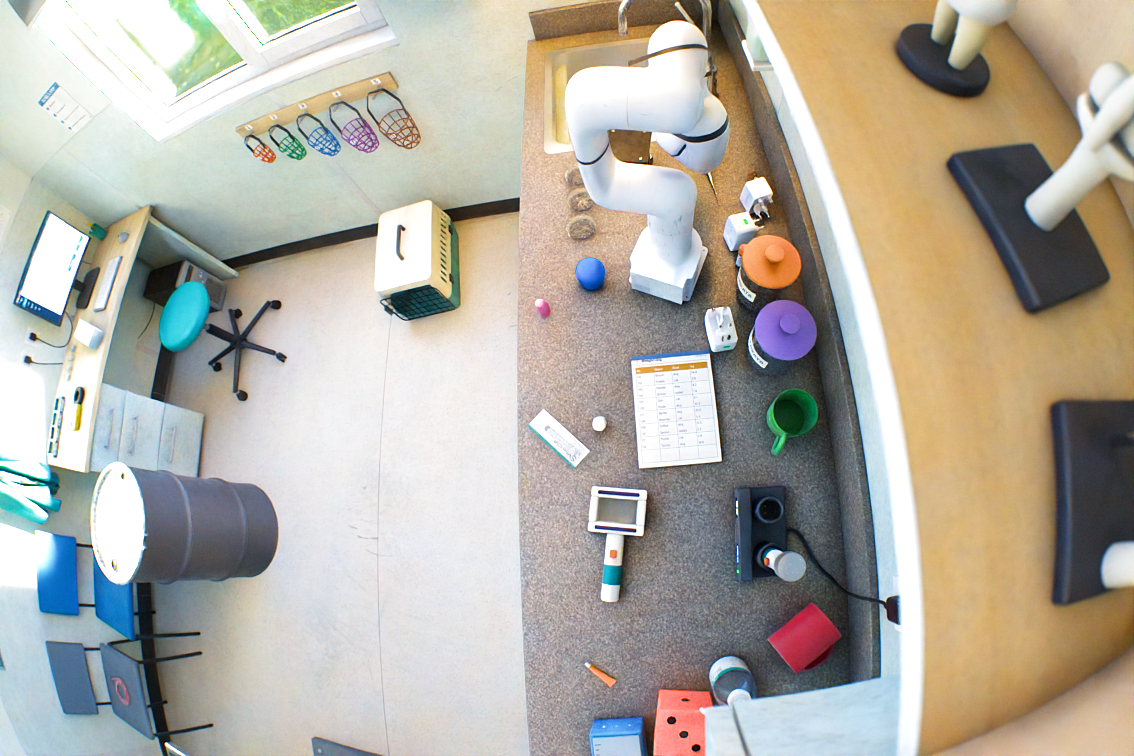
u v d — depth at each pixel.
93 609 1.378
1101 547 0.121
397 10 1.123
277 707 1.538
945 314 0.182
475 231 2.162
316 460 1.908
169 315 1.698
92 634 1.305
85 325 1.440
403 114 1.527
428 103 1.493
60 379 1.467
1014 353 0.169
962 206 0.197
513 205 2.119
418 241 1.840
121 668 1.229
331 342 2.095
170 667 1.642
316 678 1.575
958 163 0.194
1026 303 0.171
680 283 0.848
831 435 0.782
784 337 0.729
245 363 2.153
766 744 0.201
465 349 1.967
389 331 2.059
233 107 1.338
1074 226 0.170
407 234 1.863
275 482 1.904
